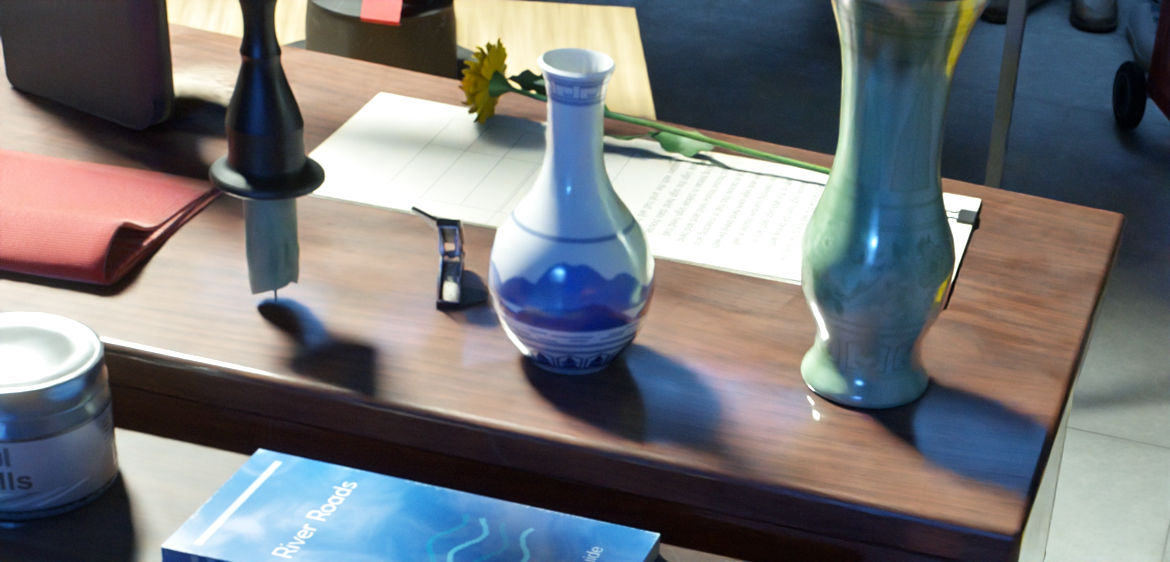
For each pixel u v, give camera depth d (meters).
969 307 1.269
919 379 1.159
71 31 1.288
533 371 1.125
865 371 1.136
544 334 1.094
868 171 1.077
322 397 1.080
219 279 1.160
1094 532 2.581
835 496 1.065
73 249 1.126
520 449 1.077
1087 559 2.526
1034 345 1.239
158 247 1.181
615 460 1.072
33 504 0.972
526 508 1.026
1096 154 3.644
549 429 1.077
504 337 1.152
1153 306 3.156
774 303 1.235
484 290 1.189
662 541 1.111
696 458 1.074
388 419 1.080
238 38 1.457
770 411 1.126
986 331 1.245
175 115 1.334
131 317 1.110
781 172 1.395
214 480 1.027
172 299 1.133
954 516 1.063
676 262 1.262
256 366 1.087
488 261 1.226
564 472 1.080
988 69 3.927
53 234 1.131
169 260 1.170
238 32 1.875
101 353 0.980
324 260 1.197
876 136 1.067
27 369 0.958
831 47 3.902
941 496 1.078
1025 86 3.879
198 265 1.170
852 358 1.134
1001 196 1.420
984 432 1.141
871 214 1.085
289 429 1.111
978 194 1.417
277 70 1.070
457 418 1.076
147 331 1.100
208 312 1.127
